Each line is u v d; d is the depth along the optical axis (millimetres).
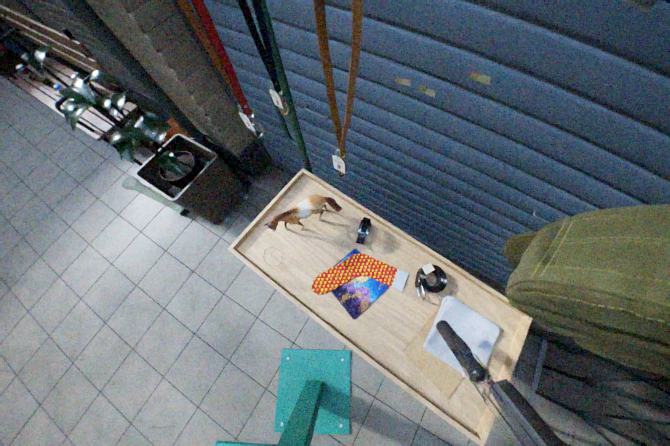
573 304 151
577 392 1125
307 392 998
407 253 624
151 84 926
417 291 580
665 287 107
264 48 269
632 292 117
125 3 591
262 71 799
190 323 1238
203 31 207
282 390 1116
